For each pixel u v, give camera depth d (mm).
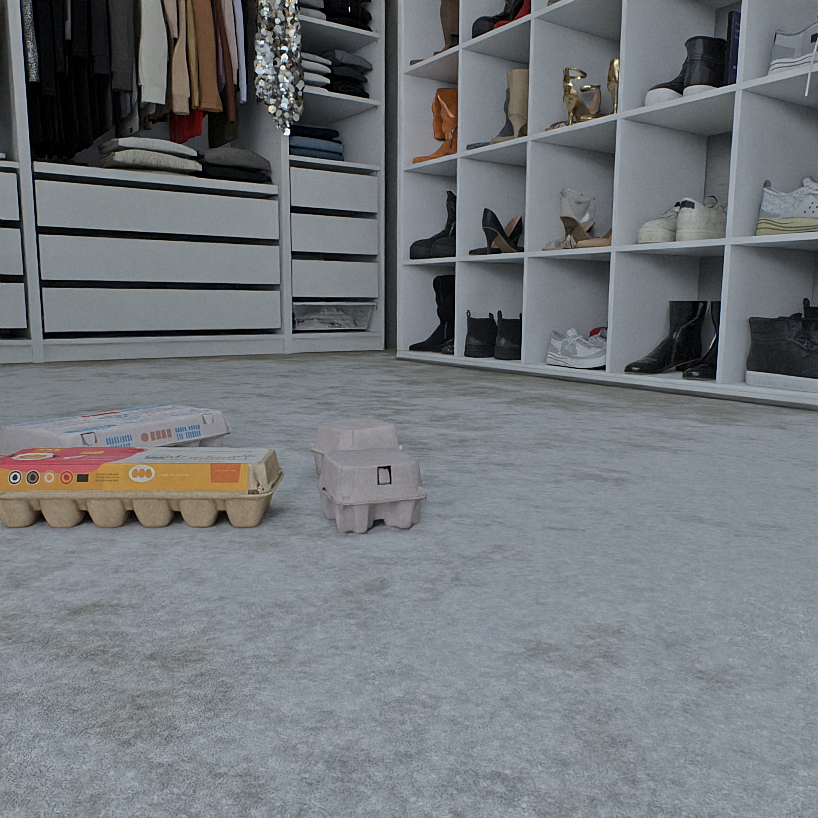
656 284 2228
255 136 3428
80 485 778
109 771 390
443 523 824
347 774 388
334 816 357
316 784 380
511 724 435
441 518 843
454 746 413
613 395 1950
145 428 1052
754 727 434
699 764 399
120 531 789
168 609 592
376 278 3586
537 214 2399
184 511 794
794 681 487
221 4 3047
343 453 835
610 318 2144
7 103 2797
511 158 2647
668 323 2282
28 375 2354
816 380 1702
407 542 759
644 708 453
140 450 850
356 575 667
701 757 405
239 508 792
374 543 755
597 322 2616
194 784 380
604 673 495
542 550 737
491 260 2611
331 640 540
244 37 3163
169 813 359
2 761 398
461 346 2739
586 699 463
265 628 559
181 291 3076
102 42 2819
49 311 2812
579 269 2535
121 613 584
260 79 3121
